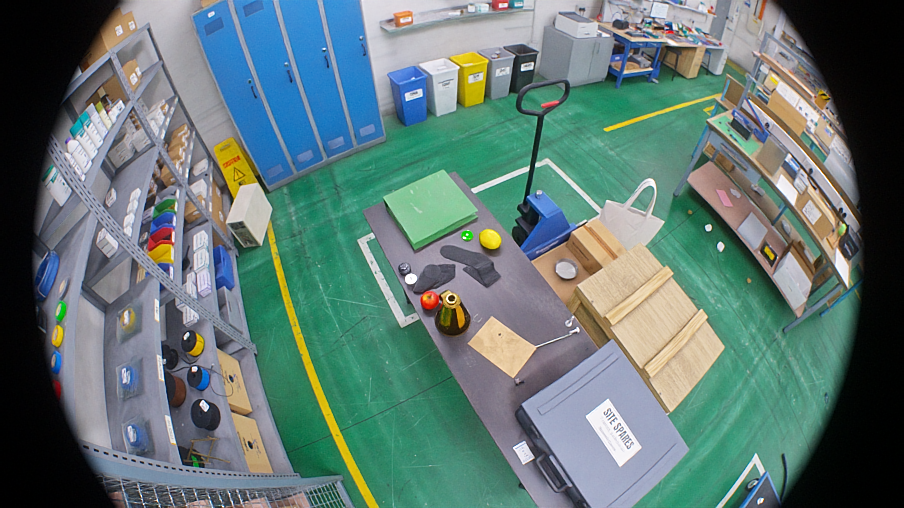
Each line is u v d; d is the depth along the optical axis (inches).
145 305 38.54
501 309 48.71
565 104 132.33
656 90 147.22
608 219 84.91
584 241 77.14
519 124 122.98
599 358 36.60
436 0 98.12
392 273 87.77
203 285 63.64
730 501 44.13
